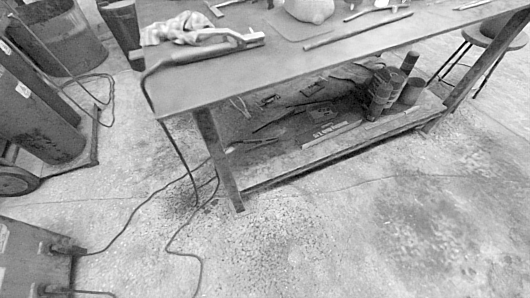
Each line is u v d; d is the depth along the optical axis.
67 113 1.448
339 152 1.123
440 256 0.984
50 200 1.252
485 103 1.533
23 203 1.249
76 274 1.016
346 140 1.104
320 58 0.537
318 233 1.071
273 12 0.705
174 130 1.529
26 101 1.072
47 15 2.015
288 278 0.964
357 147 1.136
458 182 1.192
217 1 0.782
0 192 1.198
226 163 0.761
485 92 1.599
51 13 2.018
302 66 0.520
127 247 1.076
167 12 0.746
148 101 0.572
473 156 1.284
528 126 1.395
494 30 1.157
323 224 1.095
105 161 1.398
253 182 0.989
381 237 1.045
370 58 1.518
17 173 1.155
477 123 1.430
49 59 1.849
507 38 0.889
